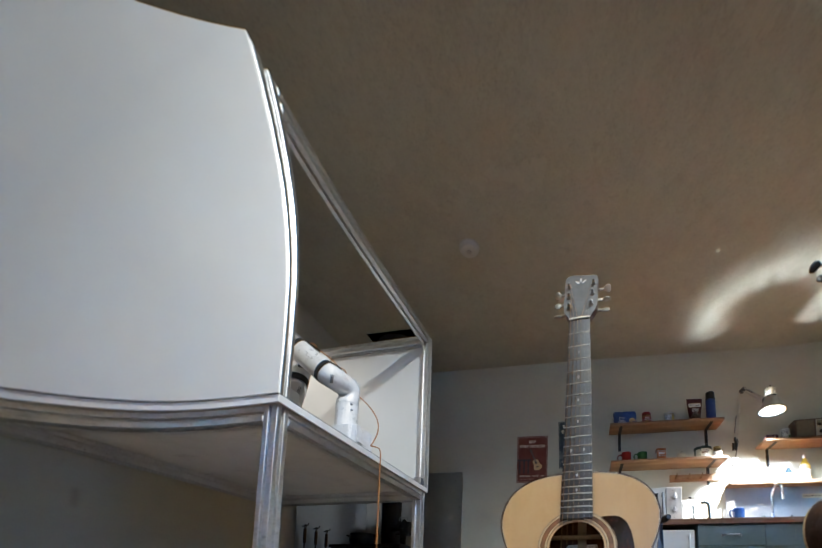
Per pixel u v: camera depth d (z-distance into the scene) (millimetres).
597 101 1938
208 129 1195
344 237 2519
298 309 3067
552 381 3857
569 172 2143
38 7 1251
